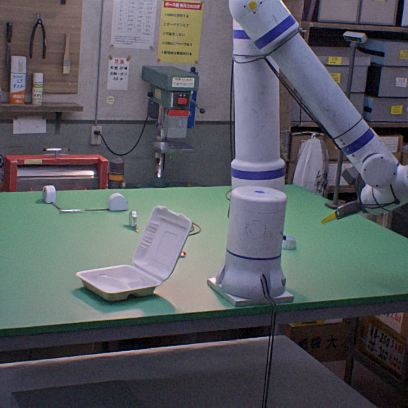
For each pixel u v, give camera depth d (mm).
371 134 2613
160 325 2532
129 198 3672
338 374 4436
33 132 4328
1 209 3375
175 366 3822
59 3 4211
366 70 4573
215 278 2781
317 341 4512
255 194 2639
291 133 4506
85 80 4369
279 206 2620
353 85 4569
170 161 4637
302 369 3894
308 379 3805
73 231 3186
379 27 4526
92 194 3685
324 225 3519
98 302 2564
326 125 2616
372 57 4679
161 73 4170
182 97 4152
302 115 4493
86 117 4413
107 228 3252
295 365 3927
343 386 3767
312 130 4621
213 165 4736
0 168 4227
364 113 4694
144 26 4418
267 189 2709
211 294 2698
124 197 3681
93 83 4387
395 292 2845
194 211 3563
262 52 2599
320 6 4381
